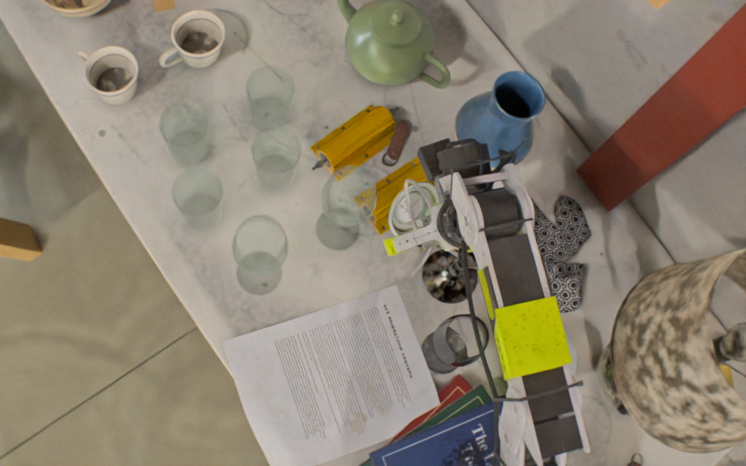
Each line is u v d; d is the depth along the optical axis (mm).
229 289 1209
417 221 1067
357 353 1206
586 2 1150
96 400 1837
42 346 1855
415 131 1324
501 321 839
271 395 1171
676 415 931
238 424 1866
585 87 1273
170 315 1919
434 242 1045
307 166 1282
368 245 1258
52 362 1848
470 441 1112
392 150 1298
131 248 1953
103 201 1977
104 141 1250
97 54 1232
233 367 1176
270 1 1361
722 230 1174
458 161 934
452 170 897
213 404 1872
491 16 1384
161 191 1239
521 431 832
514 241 869
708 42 922
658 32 1057
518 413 828
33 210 1946
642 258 1313
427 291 1246
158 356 1887
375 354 1209
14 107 2016
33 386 1825
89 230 1951
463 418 1120
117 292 1917
